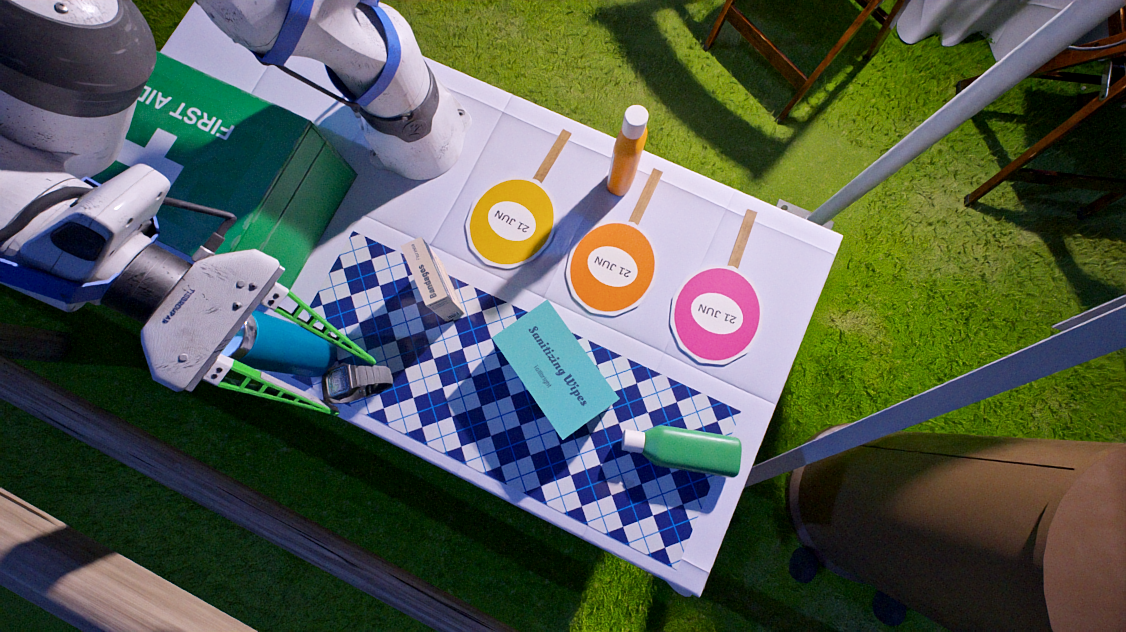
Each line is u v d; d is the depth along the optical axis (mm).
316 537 1056
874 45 1523
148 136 620
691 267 736
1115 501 652
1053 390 1434
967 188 1544
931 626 1327
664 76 1620
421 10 1656
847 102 1598
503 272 737
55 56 268
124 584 649
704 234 745
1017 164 1359
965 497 818
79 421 1083
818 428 1420
